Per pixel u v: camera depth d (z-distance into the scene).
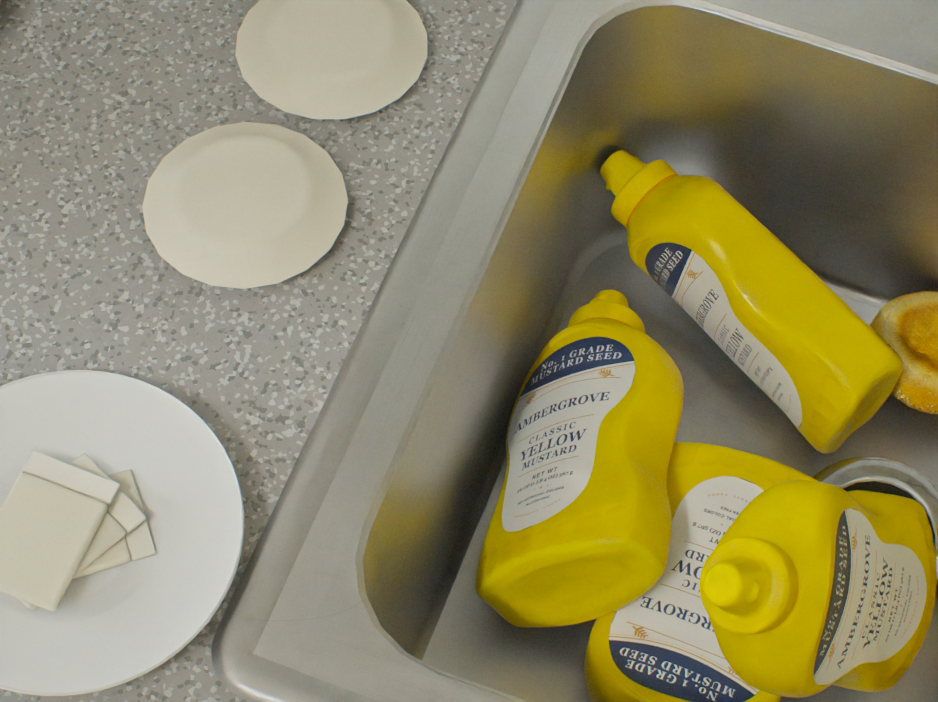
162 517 0.729
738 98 0.938
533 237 0.895
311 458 0.754
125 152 0.841
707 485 0.887
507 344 0.907
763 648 0.762
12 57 0.871
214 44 0.878
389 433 0.763
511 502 0.879
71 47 0.875
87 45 0.876
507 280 0.865
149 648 0.693
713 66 0.927
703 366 0.988
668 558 0.870
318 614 0.719
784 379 0.911
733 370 0.987
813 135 0.938
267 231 0.794
